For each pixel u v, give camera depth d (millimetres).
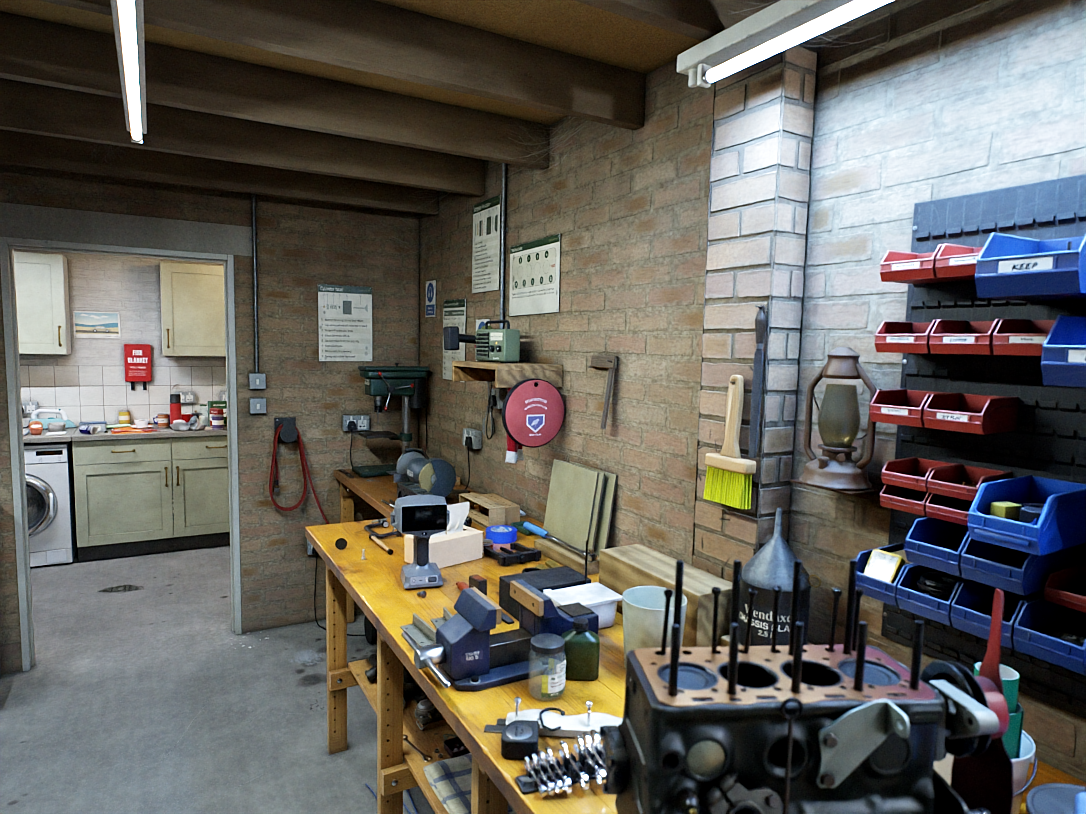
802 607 1521
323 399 3821
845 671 808
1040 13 1204
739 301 1697
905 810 748
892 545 1418
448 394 3680
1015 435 1250
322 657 3476
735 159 1690
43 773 2506
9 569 3193
